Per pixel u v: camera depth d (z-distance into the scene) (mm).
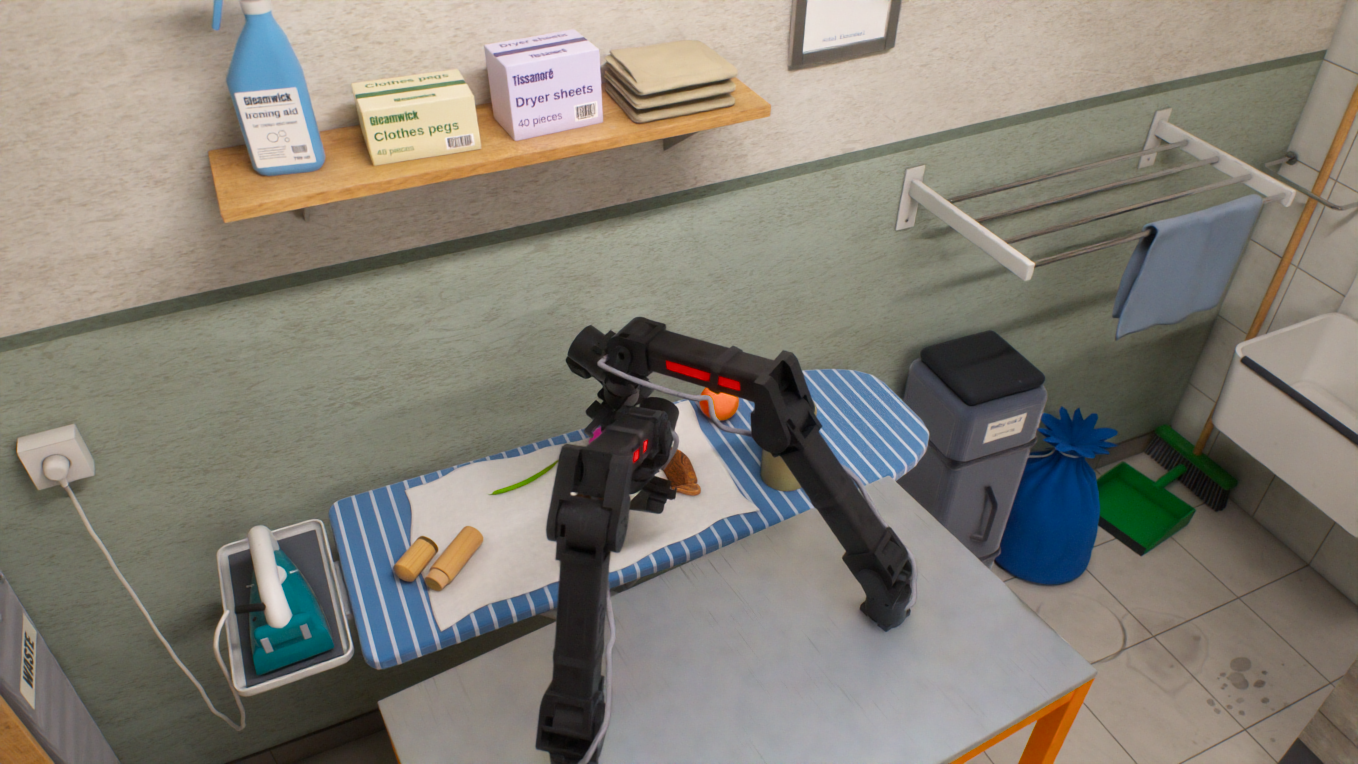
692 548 1630
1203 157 2094
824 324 2139
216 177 1334
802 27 1654
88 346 1500
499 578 1583
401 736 1332
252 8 1205
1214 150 2065
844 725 1339
